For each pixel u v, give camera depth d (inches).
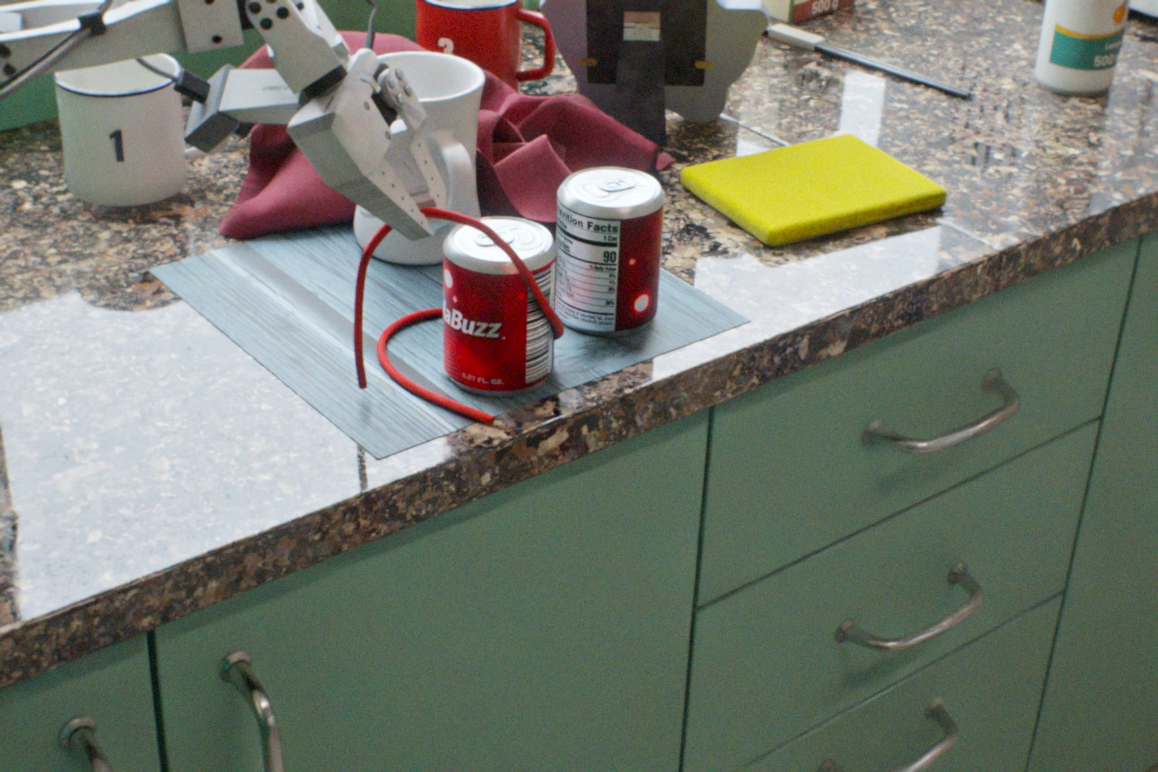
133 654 38.54
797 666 55.02
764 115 58.72
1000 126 58.65
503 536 44.24
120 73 52.79
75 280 47.52
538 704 47.92
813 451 50.77
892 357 51.21
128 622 37.05
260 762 42.33
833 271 49.52
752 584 51.81
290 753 42.83
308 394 43.06
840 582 54.51
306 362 44.32
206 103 39.18
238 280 47.79
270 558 38.72
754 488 49.79
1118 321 58.14
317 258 49.02
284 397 42.96
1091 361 58.16
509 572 44.94
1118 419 60.89
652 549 48.13
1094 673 68.09
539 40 63.78
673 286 48.39
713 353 45.47
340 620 41.98
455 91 49.08
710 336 46.20
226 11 36.02
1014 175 55.40
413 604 43.28
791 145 55.22
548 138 50.91
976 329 53.25
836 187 52.67
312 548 39.36
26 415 41.88
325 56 36.97
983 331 53.53
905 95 60.63
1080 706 68.56
